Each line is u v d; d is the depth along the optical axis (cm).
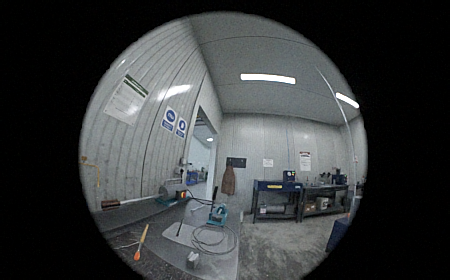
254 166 237.9
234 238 29.7
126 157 37.1
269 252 76.3
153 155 58.6
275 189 163.8
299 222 135.8
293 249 69.7
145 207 37.4
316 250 49.9
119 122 30.1
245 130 262.0
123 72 21.5
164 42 34.8
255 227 144.9
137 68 28.5
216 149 236.4
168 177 75.8
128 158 38.5
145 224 26.2
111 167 27.7
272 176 222.2
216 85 176.4
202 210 56.0
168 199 51.3
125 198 34.2
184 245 22.4
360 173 92.2
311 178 192.4
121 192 32.3
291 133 229.6
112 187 27.2
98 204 17.1
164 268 10.9
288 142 227.7
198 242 24.7
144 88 39.5
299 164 209.4
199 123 319.4
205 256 19.3
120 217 20.4
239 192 233.2
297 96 156.5
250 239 109.8
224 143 268.0
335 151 179.3
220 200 239.4
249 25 47.1
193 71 90.4
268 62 102.1
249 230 135.8
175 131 82.1
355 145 115.8
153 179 58.5
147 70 35.9
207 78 135.8
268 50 80.2
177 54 54.9
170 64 52.9
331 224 85.4
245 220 175.0
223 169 254.3
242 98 211.8
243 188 233.1
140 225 24.2
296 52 64.8
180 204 58.8
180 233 28.4
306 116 213.7
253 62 109.6
